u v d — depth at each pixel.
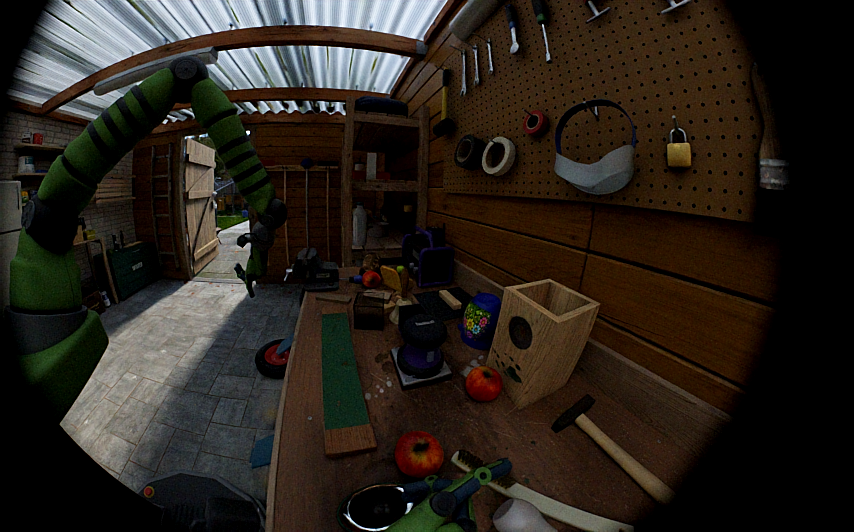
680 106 0.108
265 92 1.551
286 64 1.259
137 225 1.788
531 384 0.231
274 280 2.449
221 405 0.718
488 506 0.090
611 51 0.194
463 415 0.250
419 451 0.163
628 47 0.159
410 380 0.321
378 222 1.515
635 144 0.190
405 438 0.183
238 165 0.366
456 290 0.701
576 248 0.355
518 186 0.494
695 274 0.107
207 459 0.369
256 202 0.412
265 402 0.847
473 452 0.178
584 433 0.143
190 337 1.172
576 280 0.341
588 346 0.267
